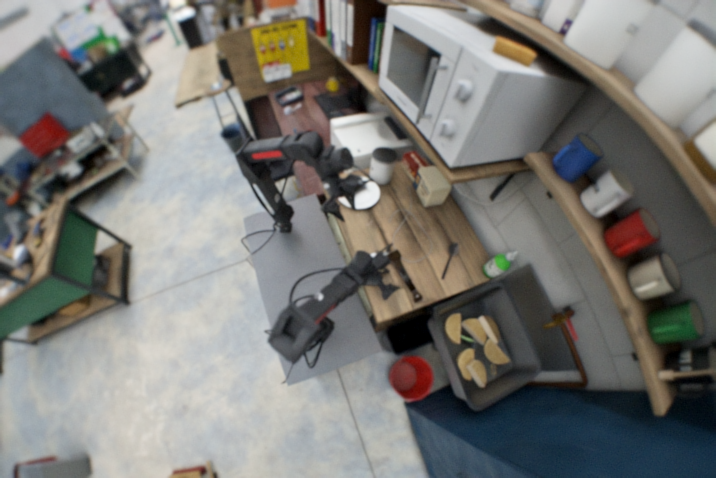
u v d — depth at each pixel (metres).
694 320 0.208
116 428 1.450
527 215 0.663
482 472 0.585
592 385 0.533
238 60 1.319
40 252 1.047
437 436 0.948
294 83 1.647
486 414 0.791
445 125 0.437
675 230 0.248
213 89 1.884
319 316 0.524
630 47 0.184
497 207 0.786
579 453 0.338
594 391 0.507
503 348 0.911
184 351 1.672
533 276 0.703
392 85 0.581
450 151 0.488
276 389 1.581
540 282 0.688
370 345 0.859
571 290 0.571
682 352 0.225
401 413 1.508
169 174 2.332
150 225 2.092
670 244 0.265
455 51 0.330
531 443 0.477
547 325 0.561
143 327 1.739
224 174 2.266
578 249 0.514
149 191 2.262
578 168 0.357
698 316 0.200
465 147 0.454
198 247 1.975
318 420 1.508
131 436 1.436
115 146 2.055
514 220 0.727
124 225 2.118
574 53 0.210
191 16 3.175
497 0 0.339
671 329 0.219
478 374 0.834
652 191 0.275
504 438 0.570
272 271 0.964
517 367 0.846
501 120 0.388
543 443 0.447
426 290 0.855
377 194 0.984
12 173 1.645
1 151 1.345
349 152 0.550
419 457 1.400
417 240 0.926
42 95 1.257
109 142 2.149
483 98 0.334
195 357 1.657
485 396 0.758
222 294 1.821
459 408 0.985
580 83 0.297
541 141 0.478
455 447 0.766
